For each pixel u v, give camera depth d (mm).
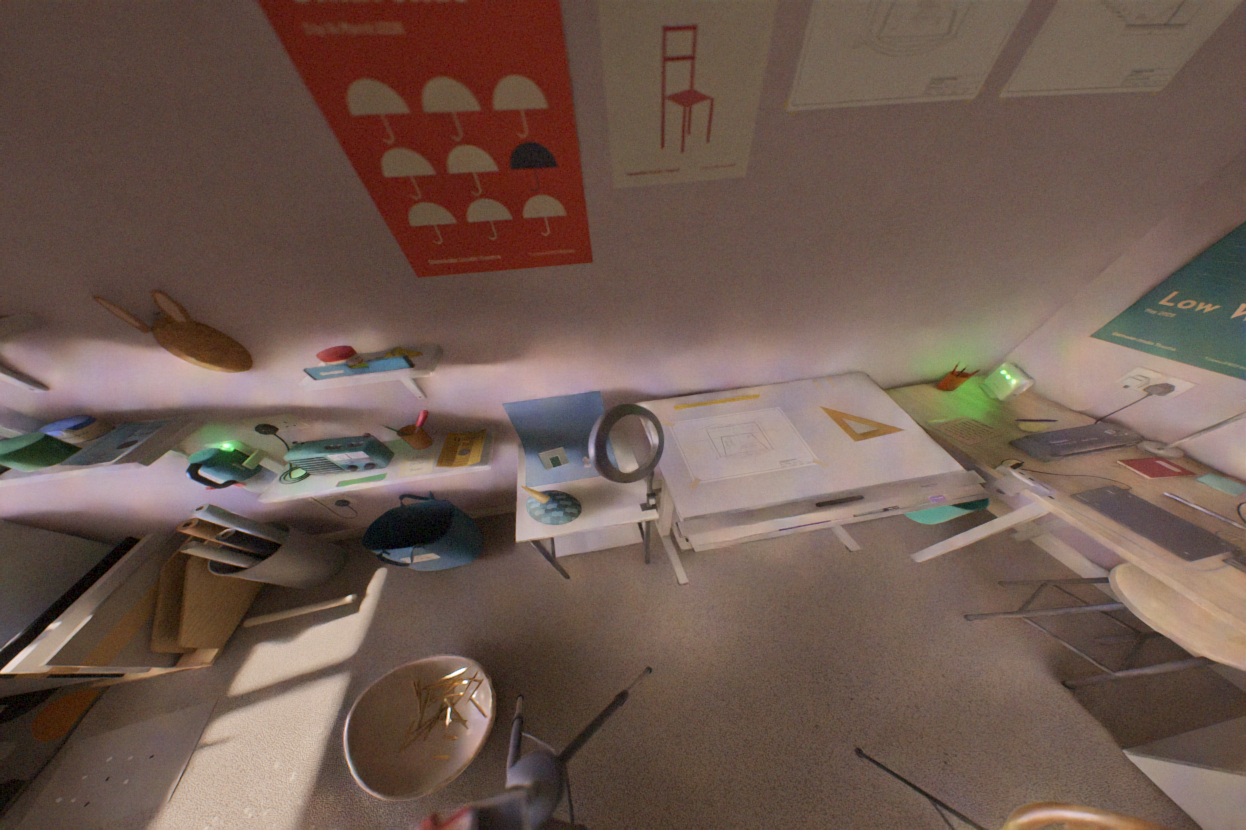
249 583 1487
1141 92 731
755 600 1390
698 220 786
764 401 1206
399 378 820
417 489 1511
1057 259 1073
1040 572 1416
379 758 1013
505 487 1633
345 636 1368
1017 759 988
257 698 1214
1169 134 815
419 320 865
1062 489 999
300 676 1263
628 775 1006
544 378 1103
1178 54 686
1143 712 1053
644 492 1104
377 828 950
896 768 987
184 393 917
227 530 1221
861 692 1132
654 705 1135
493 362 1014
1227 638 806
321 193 629
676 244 822
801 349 1205
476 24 501
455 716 1123
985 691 1116
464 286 815
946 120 710
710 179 720
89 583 1219
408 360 801
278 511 1459
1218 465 1031
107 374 837
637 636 1307
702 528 913
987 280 1094
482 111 576
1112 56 669
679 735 1071
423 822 424
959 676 1151
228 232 652
